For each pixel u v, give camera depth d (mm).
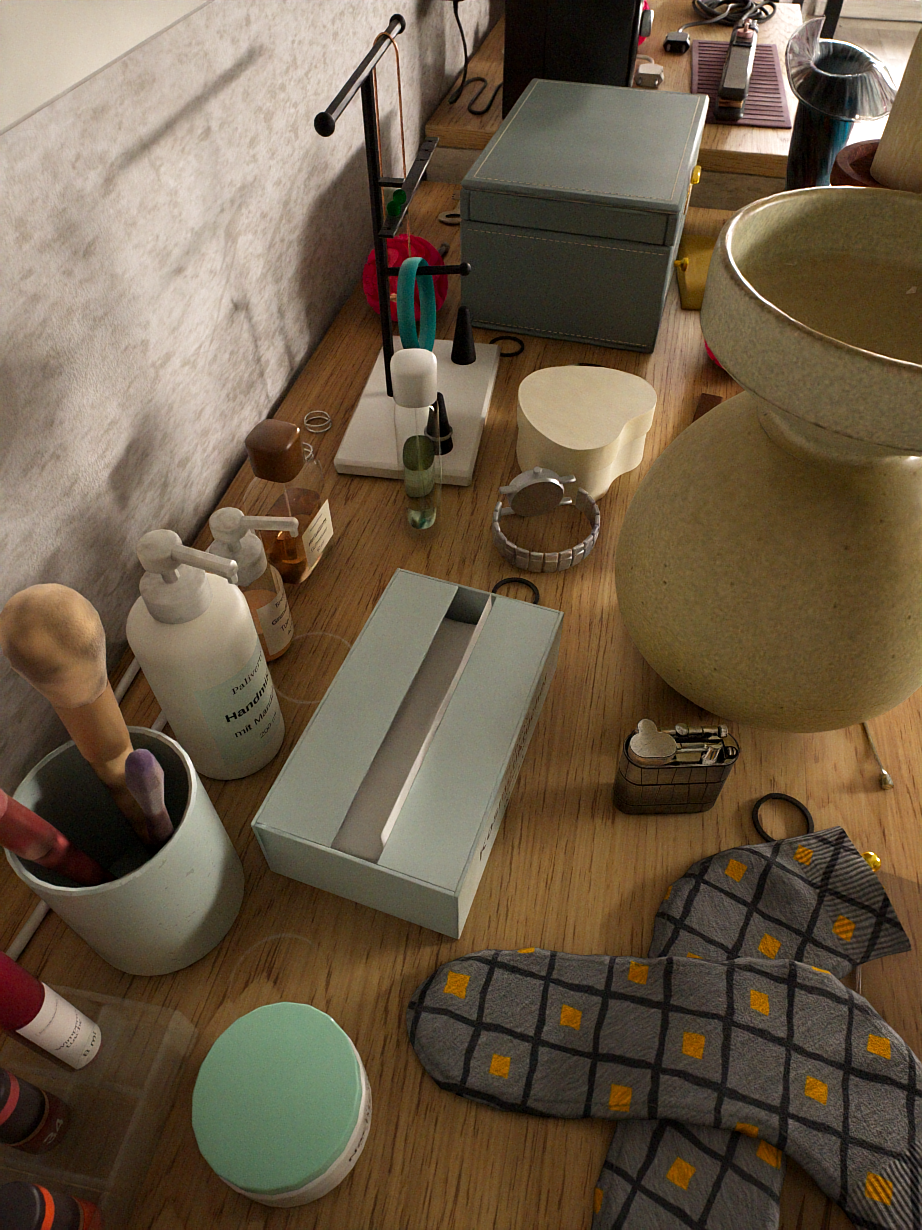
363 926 380
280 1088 294
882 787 425
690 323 727
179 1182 316
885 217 349
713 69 1017
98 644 287
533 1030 346
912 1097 329
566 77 860
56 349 394
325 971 367
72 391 410
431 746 385
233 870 369
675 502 371
